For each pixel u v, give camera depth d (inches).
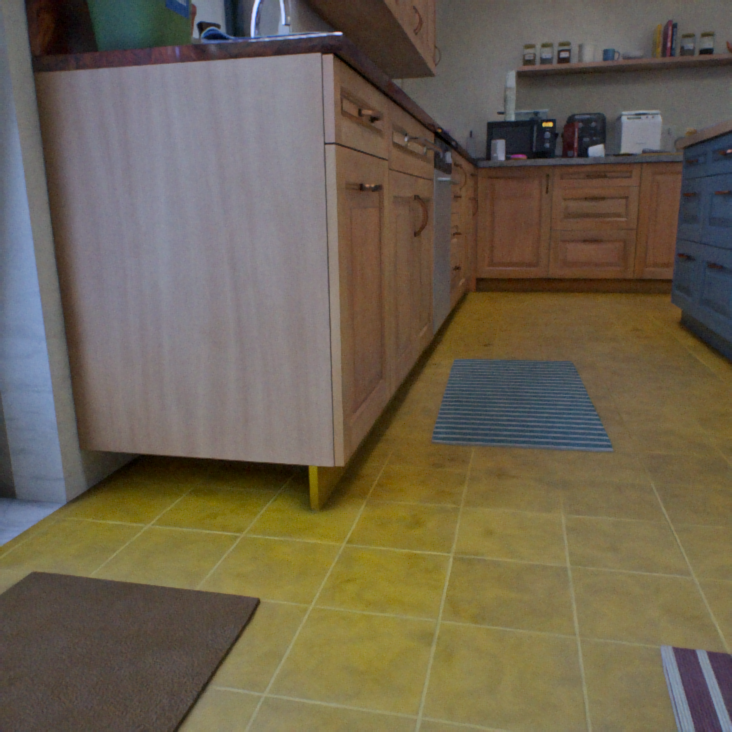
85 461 58.92
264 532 50.85
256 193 49.28
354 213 53.44
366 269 58.27
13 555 48.10
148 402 55.37
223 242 50.72
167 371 54.31
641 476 59.97
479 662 35.97
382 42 139.16
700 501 54.77
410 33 137.08
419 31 148.62
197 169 49.86
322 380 51.51
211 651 36.86
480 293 186.09
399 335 75.52
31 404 55.11
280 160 48.33
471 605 41.10
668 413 77.68
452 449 67.45
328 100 46.68
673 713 32.14
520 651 36.79
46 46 51.15
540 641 37.60
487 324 137.63
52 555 48.00
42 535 51.01
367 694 33.75
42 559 47.47
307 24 112.52
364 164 56.07
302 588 43.27
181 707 32.74
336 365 51.04
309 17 113.42
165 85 48.93
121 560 47.14
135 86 49.45
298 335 51.10
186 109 49.00
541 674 34.96
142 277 52.88
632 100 190.04
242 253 50.59
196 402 54.38
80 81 50.30
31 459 56.40
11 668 35.73
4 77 49.02
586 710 32.43
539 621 39.41
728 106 185.18
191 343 53.26
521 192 180.68
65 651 37.04
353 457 65.19
